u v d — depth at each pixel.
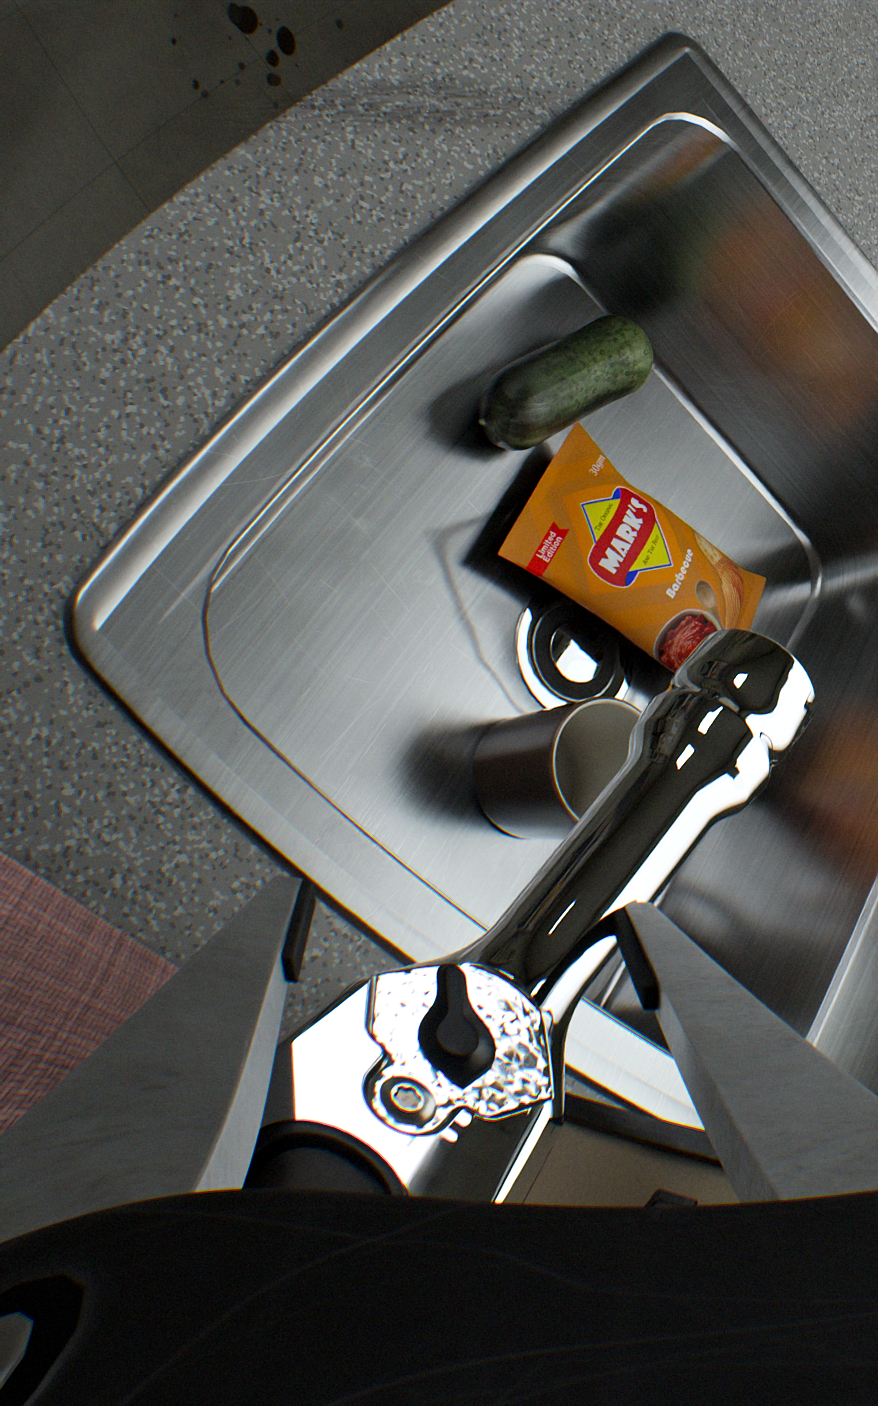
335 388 0.457
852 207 0.788
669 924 0.161
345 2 1.574
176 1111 0.074
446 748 0.613
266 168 0.460
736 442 0.862
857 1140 0.096
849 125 0.819
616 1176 0.291
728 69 0.735
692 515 0.818
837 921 0.587
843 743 0.719
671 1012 0.130
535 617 0.690
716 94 0.714
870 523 0.867
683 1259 0.050
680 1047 0.124
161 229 0.411
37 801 0.293
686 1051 0.121
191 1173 0.066
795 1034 0.124
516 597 0.686
